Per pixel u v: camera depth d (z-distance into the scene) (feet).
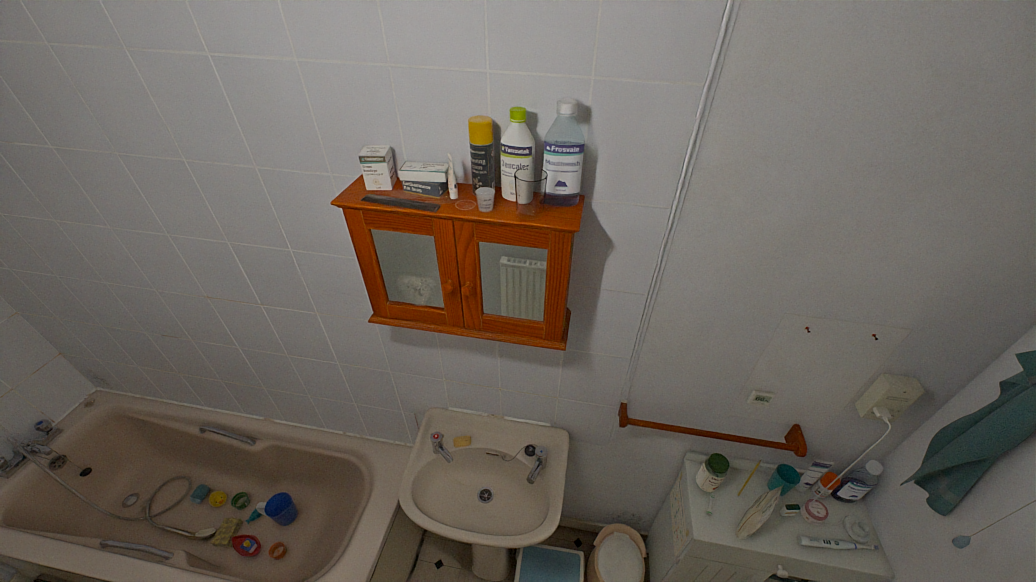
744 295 3.549
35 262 4.996
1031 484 3.132
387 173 3.105
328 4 2.672
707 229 3.226
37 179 4.116
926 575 3.893
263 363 5.525
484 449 5.193
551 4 2.463
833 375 3.941
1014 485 3.247
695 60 2.512
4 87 3.504
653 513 6.317
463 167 3.225
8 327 5.741
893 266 3.149
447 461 4.899
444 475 5.239
